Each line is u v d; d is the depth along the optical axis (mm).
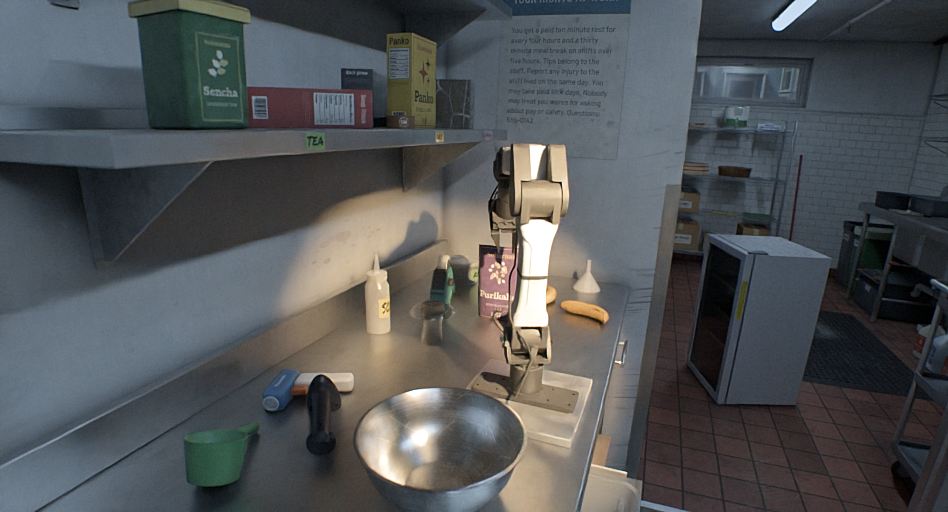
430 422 781
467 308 1396
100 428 673
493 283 1298
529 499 675
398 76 1082
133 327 736
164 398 772
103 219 655
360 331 1217
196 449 632
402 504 589
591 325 1299
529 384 885
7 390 577
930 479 1514
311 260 1142
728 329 2461
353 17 1165
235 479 661
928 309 3692
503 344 898
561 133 1611
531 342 884
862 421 2396
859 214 4761
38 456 595
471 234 1822
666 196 1544
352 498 665
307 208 1105
